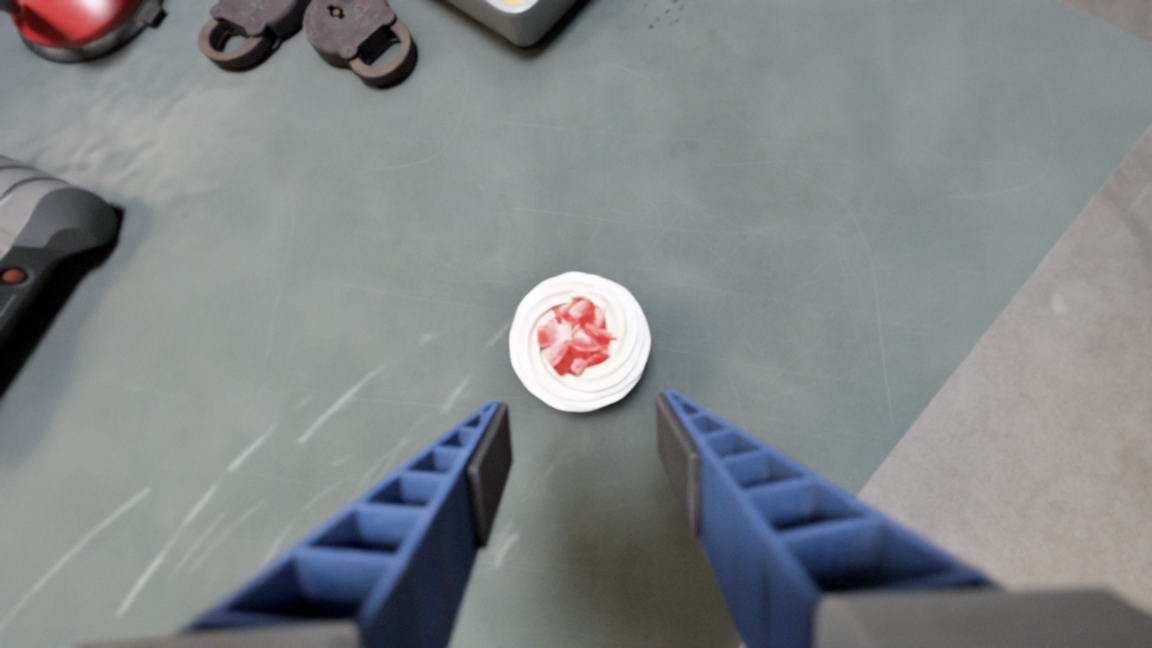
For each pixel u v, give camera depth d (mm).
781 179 236
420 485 66
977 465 956
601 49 266
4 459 240
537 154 254
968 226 220
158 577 217
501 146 257
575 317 176
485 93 267
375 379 231
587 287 188
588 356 174
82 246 250
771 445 205
